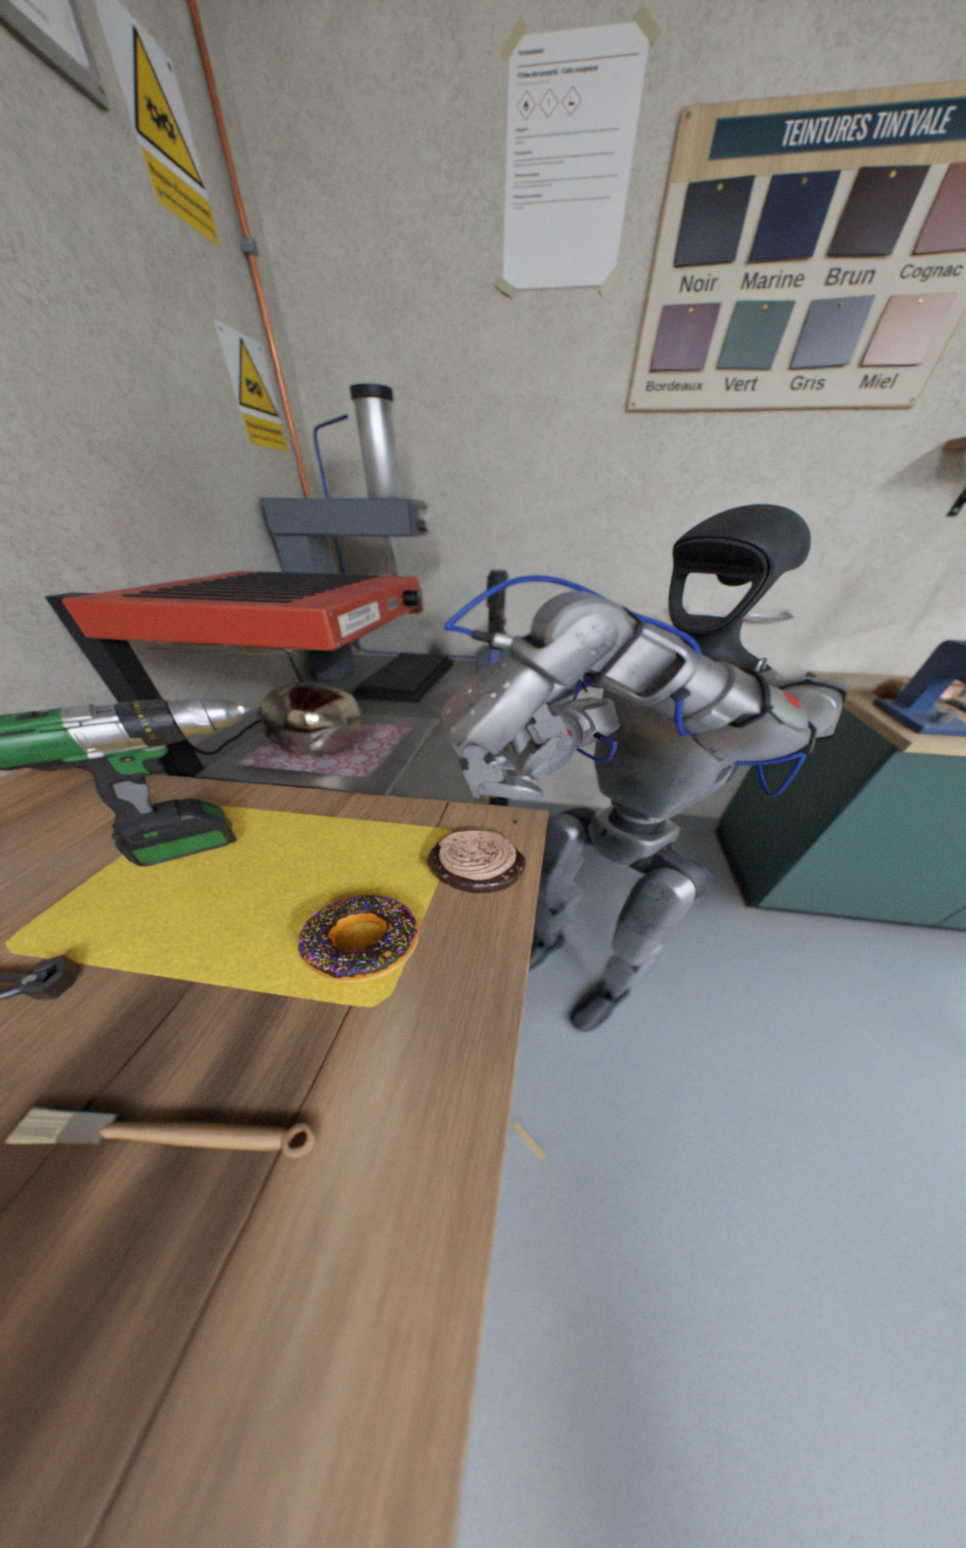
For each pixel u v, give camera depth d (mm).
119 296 632
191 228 720
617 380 940
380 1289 233
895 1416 648
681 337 871
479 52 699
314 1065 327
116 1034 345
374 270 879
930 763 948
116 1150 282
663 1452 621
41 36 501
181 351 735
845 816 1088
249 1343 217
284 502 926
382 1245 247
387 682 1130
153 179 651
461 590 1304
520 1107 981
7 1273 236
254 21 708
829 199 737
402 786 763
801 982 1254
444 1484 186
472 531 1188
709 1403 656
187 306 734
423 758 852
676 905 732
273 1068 325
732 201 753
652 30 665
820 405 915
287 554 1011
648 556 1169
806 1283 760
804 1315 729
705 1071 1049
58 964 378
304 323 948
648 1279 762
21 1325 221
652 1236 807
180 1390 206
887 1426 641
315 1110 303
